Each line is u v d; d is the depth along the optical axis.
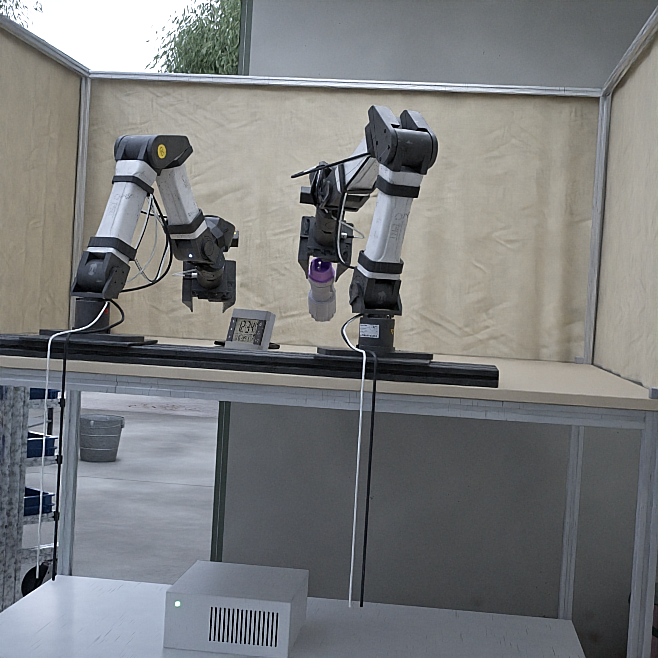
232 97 3.047
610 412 1.837
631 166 2.534
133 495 5.541
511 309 2.977
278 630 2.477
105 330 2.012
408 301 3.014
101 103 3.092
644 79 2.401
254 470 3.242
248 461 3.244
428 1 3.152
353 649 2.574
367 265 1.928
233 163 3.051
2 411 3.375
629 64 2.527
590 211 2.951
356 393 1.884
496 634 2.758
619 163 2.712
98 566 4.101
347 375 1.887
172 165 2.152
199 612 2.497
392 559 3.198
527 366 2.637
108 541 4.512
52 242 2.945
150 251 3.094
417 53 3.159
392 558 3.198
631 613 1.861
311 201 2.280
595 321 2.944
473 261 2.986
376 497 3.200
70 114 3.021
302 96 3.026
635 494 3.110
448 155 2.993
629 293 2.382
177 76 3.042
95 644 2.502
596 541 3.126
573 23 3.104
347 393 1.886
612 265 2.718
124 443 7.365
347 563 3.214
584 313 2.959
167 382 1.921
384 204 1.902
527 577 3.152
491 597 3.165
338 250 2.091
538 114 2.956
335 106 3.023
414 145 1.859
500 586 3.162
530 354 2.972
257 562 3.247
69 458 3.080
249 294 3.052
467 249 2.986
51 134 2.903
